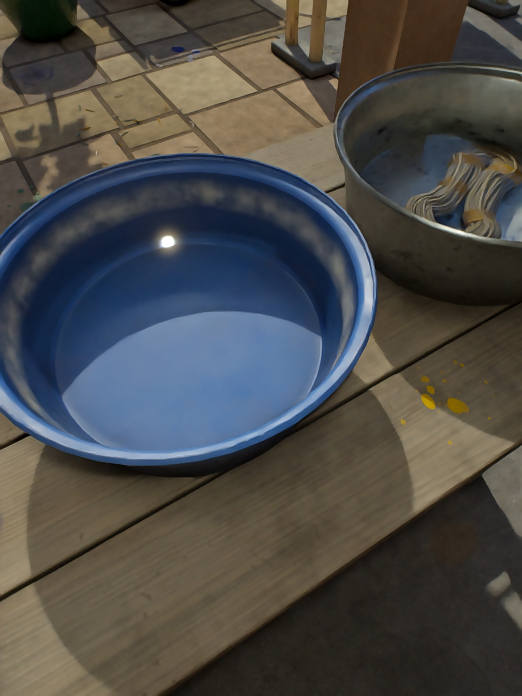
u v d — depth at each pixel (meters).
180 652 0.381
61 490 0.459
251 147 2.042
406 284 0.591
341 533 0.432
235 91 2.323
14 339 0.454
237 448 0.335
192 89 2.341
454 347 0.550
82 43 2.659
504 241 0.451
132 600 0.403
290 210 0.534
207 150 2.035
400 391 0.517
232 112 2.210
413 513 0.441
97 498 0.454
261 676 0.957
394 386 0.521
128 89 2.351
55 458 0.478
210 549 0.426
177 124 2.159
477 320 0.573
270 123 2.152
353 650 0.980
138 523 0.441
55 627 0.392
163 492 0.456
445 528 1.118
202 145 2.058
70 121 2.186
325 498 0.451
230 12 2.878
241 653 0.980
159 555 0.423
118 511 0.446
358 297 0.433
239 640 0.388
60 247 0.524
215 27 2.758
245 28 2.744
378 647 0.983
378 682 0.948
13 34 2.742
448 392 0.515
